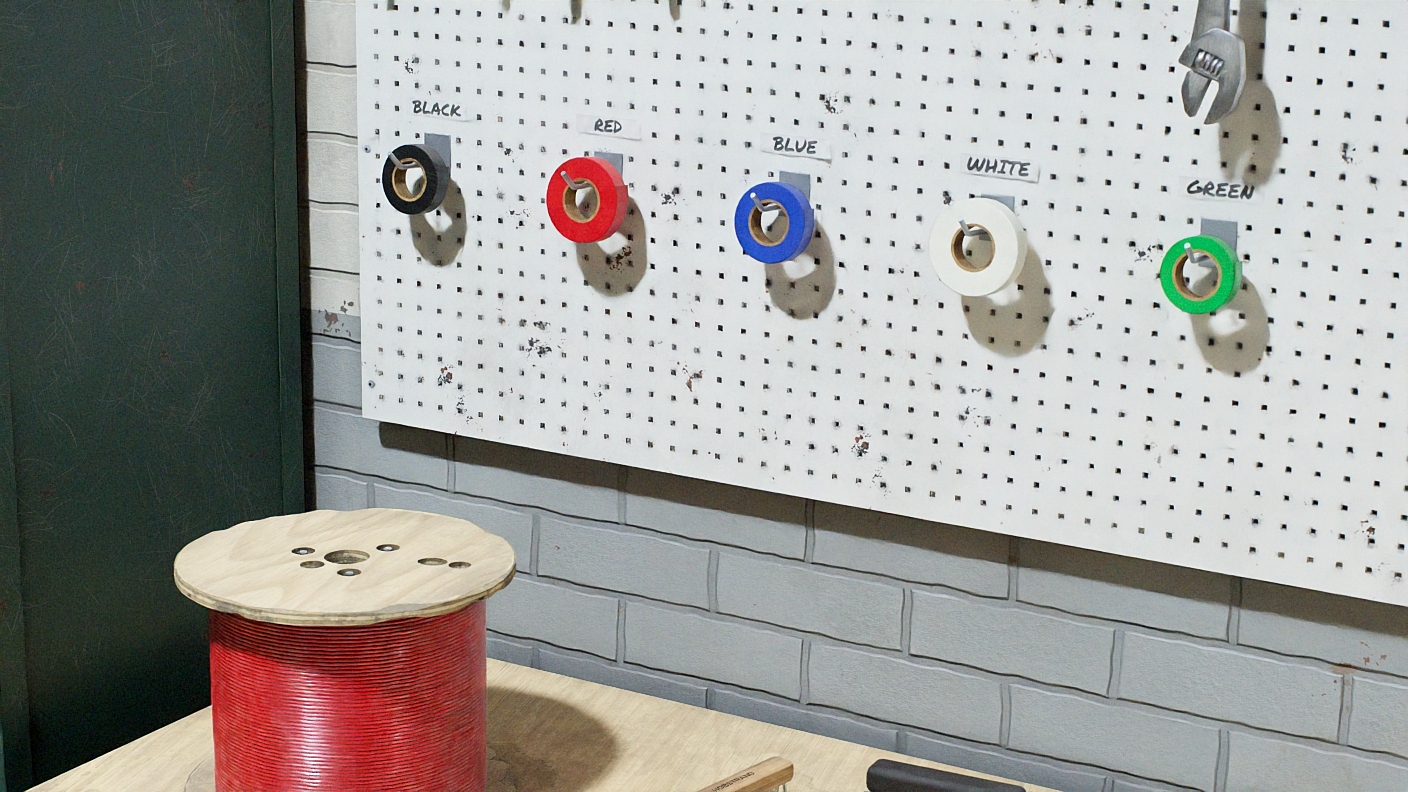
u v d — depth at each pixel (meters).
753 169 2.278
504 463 2.536
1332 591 2.079
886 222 2.220
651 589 2.476
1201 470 2.116
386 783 2.101
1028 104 2.125
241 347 2.533
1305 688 2.142
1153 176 2.082
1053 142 2.121
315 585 2.091
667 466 2.398
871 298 2.244
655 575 2.470
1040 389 2.178
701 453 2.374
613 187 2.305
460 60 2.419
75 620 2.375
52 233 2.274
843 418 2.286
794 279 2.281
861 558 2.343
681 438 2.382
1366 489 2.045
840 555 2.355
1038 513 2.205
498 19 2.386
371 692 2.076
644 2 2.299
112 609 2.419
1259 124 2.025
